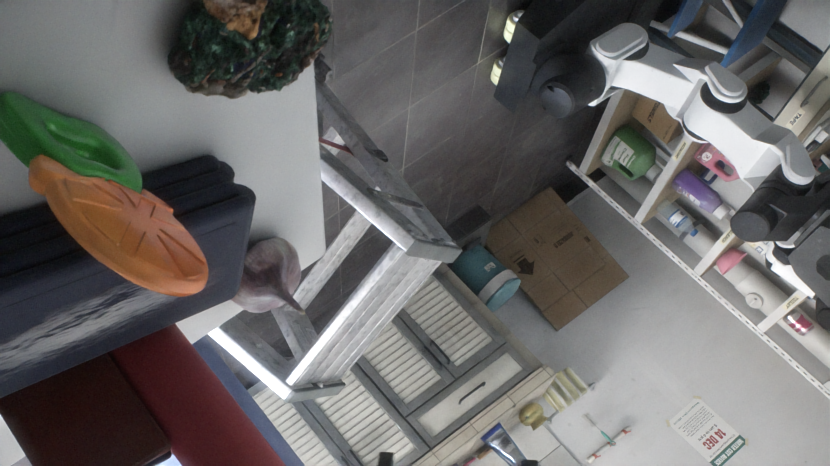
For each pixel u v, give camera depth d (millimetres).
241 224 411
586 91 2250
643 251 3661
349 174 1293
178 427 439
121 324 412
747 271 3423
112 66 330
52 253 351
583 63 2251
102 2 303
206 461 429
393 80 2169
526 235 3609
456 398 2937
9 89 307
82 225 270
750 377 3383
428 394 2942
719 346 3448
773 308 3369
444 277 3141
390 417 2917
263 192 477
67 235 358
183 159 405
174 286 289
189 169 402
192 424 436
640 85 2352
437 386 2953
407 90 2254
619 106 3109
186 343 471
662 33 2720
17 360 378
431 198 2946
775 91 2895
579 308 3544
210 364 2270
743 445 3262
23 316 355
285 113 430
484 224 3258
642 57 2304
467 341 3030
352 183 1259
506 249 3585
